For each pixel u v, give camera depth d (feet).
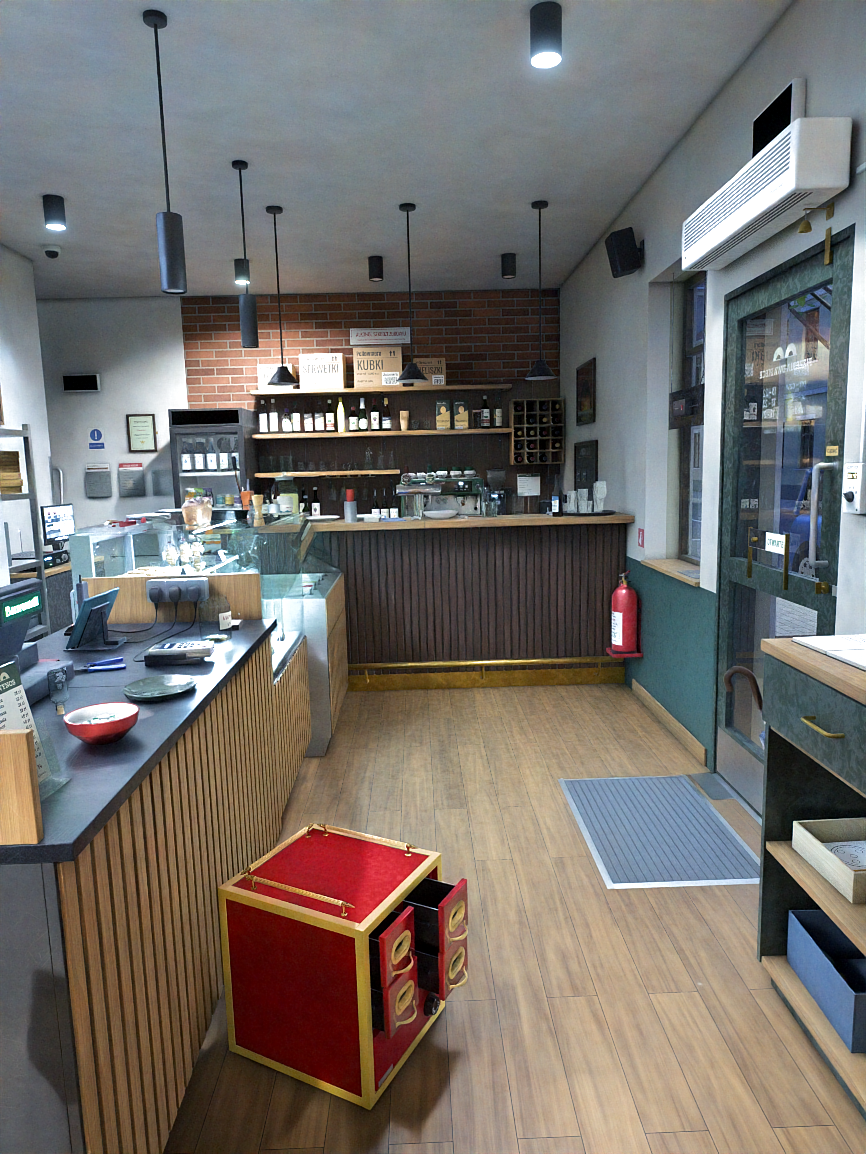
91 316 22.612
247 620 9.143
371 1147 5.476
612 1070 6.112
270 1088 6.021
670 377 14.571
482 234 17.288
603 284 17.640
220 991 6.558
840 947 6.947
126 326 22.675
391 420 23.214
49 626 15.411
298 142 12.172
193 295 22.521
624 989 7.045
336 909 5.847
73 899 3.882
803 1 8.509
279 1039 6.102
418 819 10.543
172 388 22.960
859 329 7.627
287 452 23.277
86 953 4.031
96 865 4.164
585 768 12.149
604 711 14.896
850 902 5.920
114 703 5.363
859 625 7.775
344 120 11.444
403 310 22.798
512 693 16.219
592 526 16.236
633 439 15.589
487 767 12.291
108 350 22.760
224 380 22.963
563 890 8.701
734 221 8.998
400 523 15.534
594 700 15.599
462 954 6.384
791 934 6.870
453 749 13.108
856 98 7.565
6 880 3.742
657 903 8.398
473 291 22.768
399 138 12.121
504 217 16.136
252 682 8.150
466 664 16.121
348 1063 5.797
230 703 7.186
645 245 14.432
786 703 6.261
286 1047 6.078
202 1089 6.029
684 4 8.748
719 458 11.221
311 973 5.843
